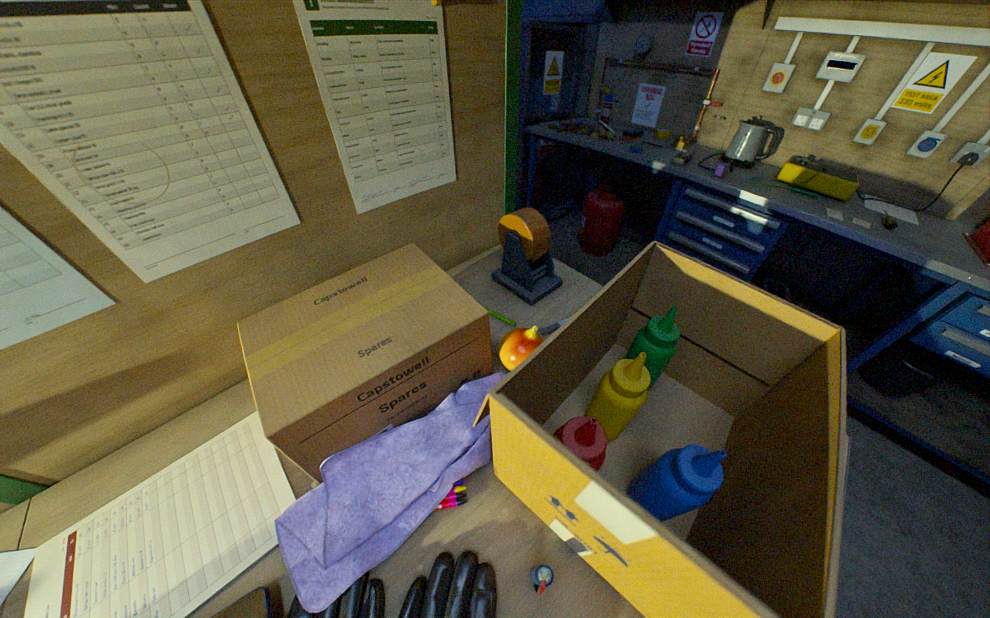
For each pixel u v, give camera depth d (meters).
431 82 0.435
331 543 0.293
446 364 0.395
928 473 1.109
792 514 0.189
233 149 0.313
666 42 1.578
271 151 0.343
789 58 1.231
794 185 1.235
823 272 1.574
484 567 0.293
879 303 1.428
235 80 0.282
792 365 0.325
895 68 1.014
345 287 0.421
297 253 0.436
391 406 0.368
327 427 0.313
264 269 0.412
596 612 0.272
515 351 0.446
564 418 0.433
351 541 0.297
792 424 0.262
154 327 0.341
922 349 1.174
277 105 0.321
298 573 0.277
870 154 1.195
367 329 0.366
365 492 0.339
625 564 0.220
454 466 0.338
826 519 0.159
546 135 1.772
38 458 0.306
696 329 0.401
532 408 0.331
